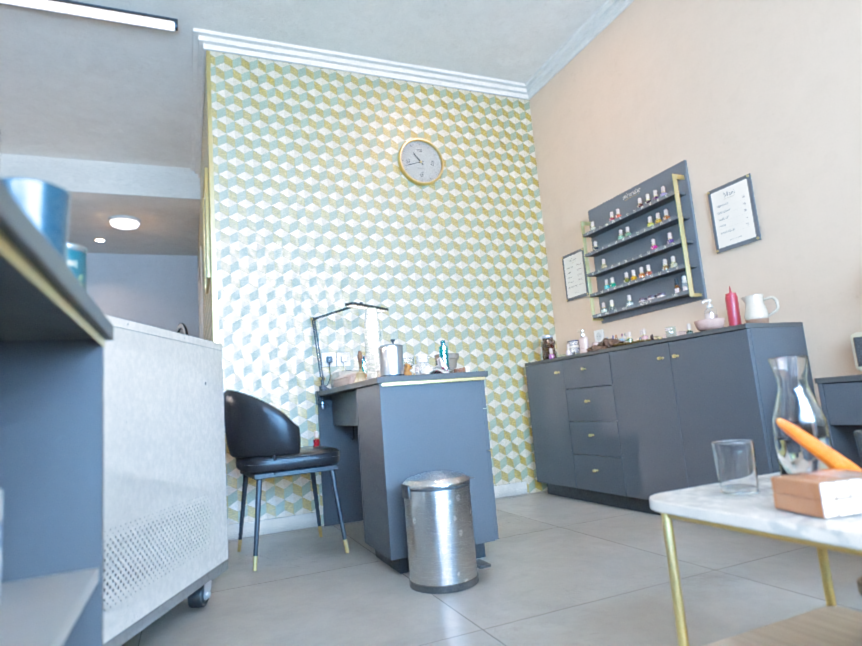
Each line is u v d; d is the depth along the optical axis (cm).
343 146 371.9
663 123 315.4
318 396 337.0
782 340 239.2
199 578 187.4
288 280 343.9
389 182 380.3
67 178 485.7
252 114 352.2
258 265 338.6
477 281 393.6
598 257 364.5
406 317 369.1
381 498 228.4
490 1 337.3
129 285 667.7
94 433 85.6
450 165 400.5
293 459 254.5
